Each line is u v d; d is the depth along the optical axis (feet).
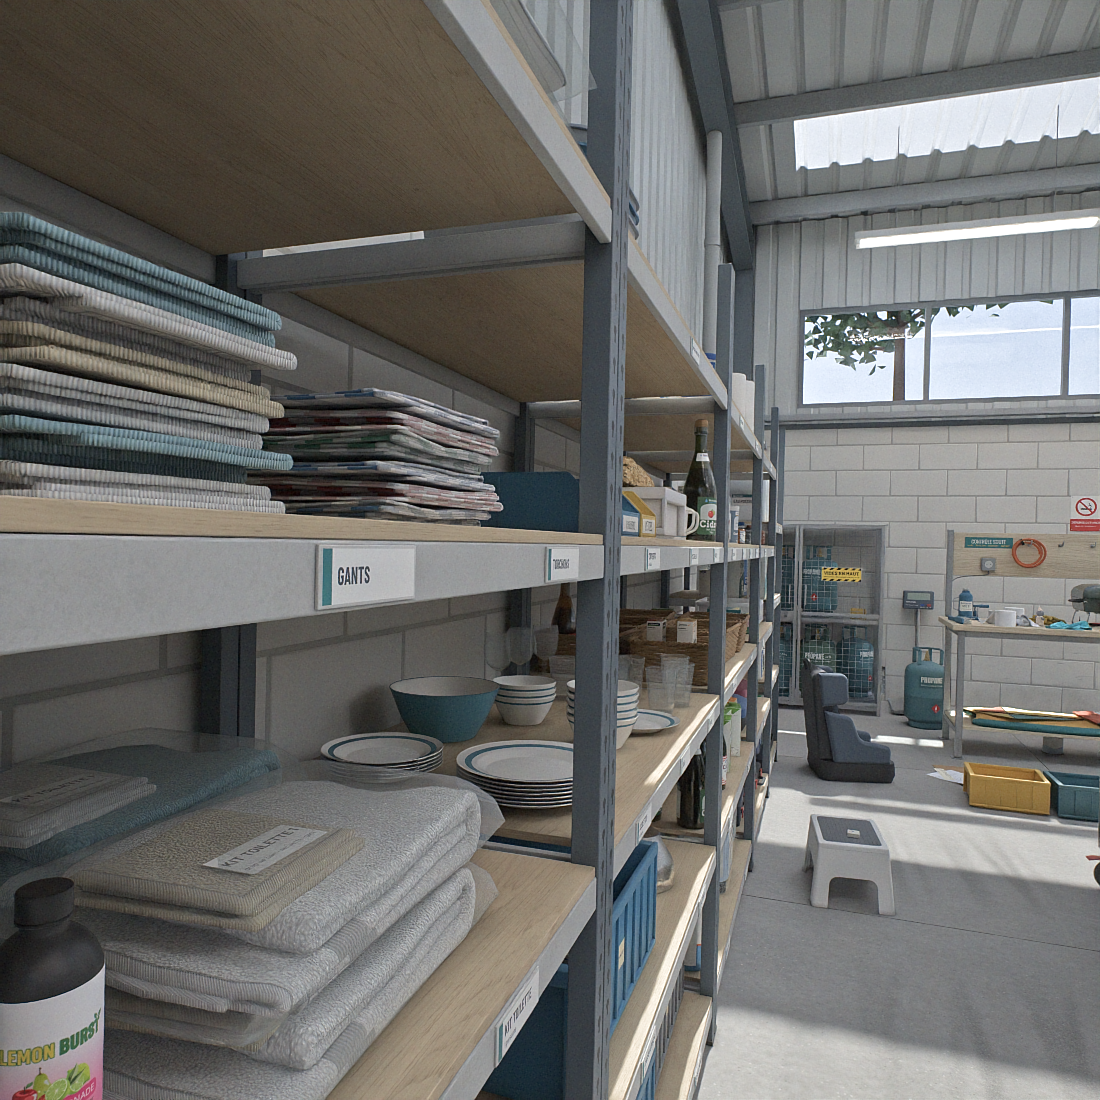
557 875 3.072
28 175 2.864
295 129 2.572
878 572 20.770
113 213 3.207
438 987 2.284
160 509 1.050
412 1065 1.942
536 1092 3.654
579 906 2.942
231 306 1.361
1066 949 8.773
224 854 1.969
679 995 6.752
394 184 2.954
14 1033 1.233
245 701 3.919
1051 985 8.033
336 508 1.908
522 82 2.204
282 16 2.015
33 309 1.073
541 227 3.289
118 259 1.134
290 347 4.474
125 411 1.214
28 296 1.099
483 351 5.514
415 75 2.259
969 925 9.287
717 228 18.082
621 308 3.282
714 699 6.688
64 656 3.184
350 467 1.853
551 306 4.432
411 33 2.072
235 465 1.480
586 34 10.211
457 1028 2.093
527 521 3.603
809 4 16.183
